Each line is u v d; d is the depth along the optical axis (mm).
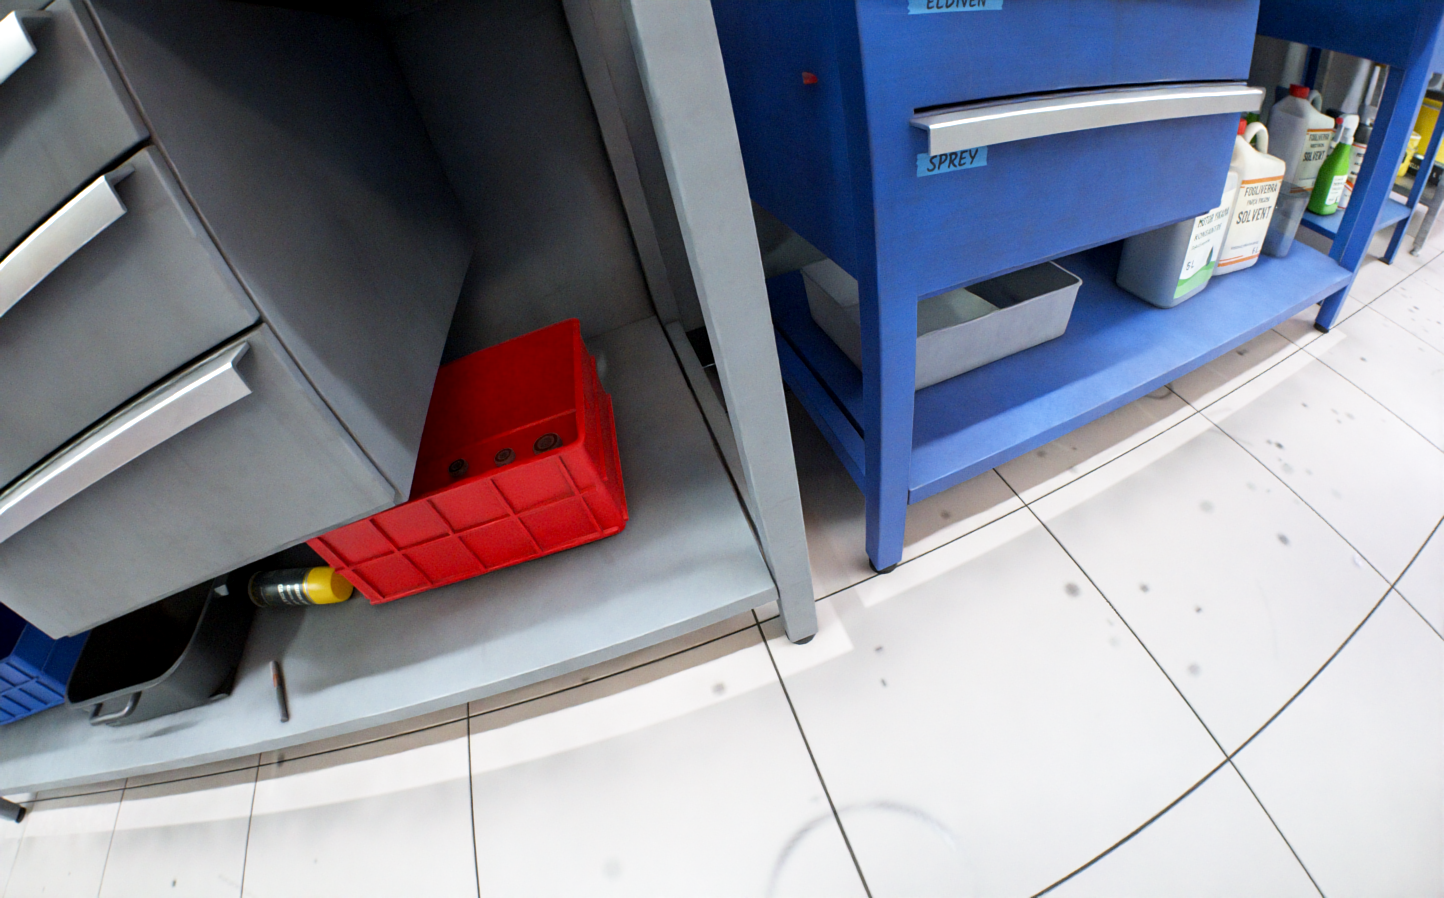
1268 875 318
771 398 398
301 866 521
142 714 526
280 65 306
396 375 417
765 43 471
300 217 315
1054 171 395
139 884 473
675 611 566
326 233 350
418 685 546
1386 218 815
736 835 518
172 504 290
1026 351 752
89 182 168
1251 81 1046
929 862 454
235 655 597
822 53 381
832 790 536
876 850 477
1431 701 340
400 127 579
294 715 532
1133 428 803
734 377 376
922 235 403
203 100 214
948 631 645
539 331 762
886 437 543
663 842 525
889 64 309
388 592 631
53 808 561
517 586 630
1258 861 332
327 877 510
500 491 567
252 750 515
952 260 426
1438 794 272
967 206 396
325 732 524
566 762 614
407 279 497
